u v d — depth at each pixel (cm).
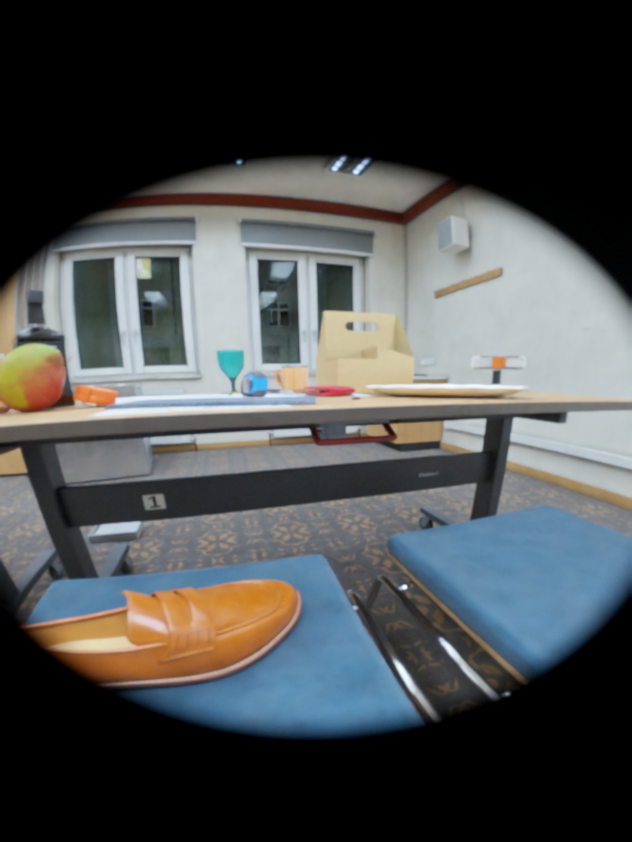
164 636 23.7
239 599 30.6
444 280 254.4
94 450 200.8
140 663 22.5
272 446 315.7
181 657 23.5
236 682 25.1
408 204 258.5
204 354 280.1
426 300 282.9
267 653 28.4
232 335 281.5
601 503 151.2
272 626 29.5
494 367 82.7
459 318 246.6
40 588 90.2
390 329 85.2
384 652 34.0
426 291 280.3
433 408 42.5
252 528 138.5
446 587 39.2
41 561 88.1
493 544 48.6
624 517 132.1
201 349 278.2
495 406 45.3
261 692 24.0
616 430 145.5
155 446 292.5
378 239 287.0
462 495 172.9
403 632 76.3
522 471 207.0
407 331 320.8
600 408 52.3
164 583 40.2
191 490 71.3
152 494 69.2
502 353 212.0
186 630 24.6
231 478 72.9
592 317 146.4
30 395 42.0
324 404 43.5
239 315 277.7
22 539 122.6
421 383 267.2
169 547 121.8
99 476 206.3
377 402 45.7
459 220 204.5
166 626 24.5
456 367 259.7
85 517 66.6
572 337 161.0
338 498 82.1
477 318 228.3
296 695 23.7
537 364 186.8
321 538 128.6
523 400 48.9
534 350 187.1
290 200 249.8
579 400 51.3
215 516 151.5
